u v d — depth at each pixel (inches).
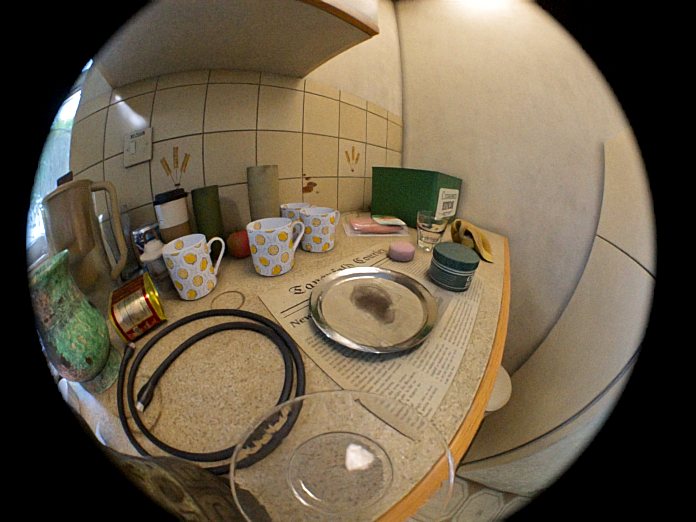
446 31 12.86
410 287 10.35
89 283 3.36
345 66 18.30
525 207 18.63
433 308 8.20
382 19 15.82
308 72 14.32
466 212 27.58
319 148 21.62
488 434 12.98
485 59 12.02
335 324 7.88
